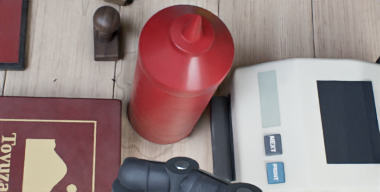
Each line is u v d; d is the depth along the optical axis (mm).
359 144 538
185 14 456
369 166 533
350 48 710
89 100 582
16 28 641
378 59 670
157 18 474
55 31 661
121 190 281
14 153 553
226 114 593
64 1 676
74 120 572
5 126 560
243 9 707
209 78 463
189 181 258
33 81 637
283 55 693
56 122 569
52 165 554
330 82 556
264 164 539
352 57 706
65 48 656
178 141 634
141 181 264
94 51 639
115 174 560
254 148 547
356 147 537
